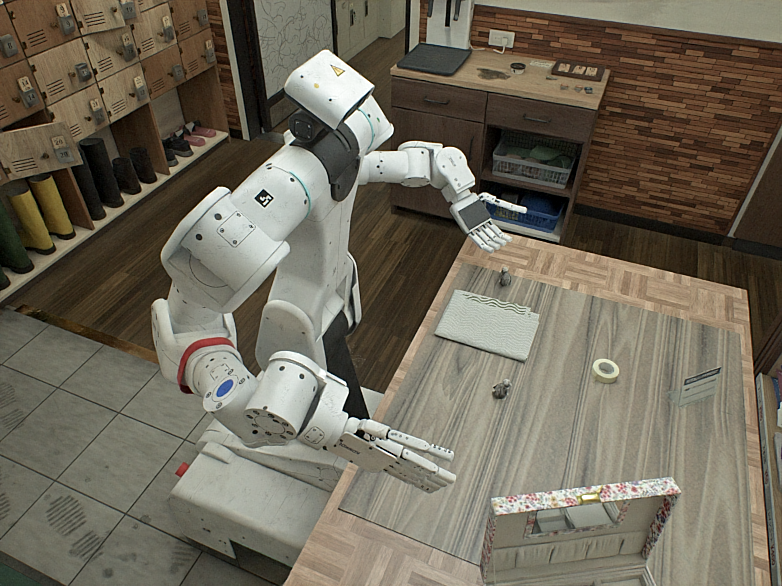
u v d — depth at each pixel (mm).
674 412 1203
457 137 2690
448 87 2556
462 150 2722
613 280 1525
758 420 1837
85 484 1924
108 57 2672
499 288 1492
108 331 2461
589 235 3019
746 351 1339
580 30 2598
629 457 1122
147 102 2986
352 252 2889
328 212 966
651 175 2876
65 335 2435
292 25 3788
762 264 2851
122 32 2708
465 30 2709
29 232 2641
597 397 1231
